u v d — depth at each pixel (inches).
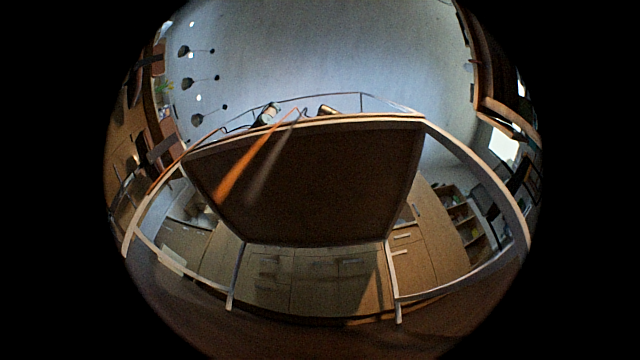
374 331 13.81
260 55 56.67
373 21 41.53
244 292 31.34
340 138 17.74
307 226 30.75
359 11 37.52
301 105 78.73
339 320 25.37
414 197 56.53
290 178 21.94
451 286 6.36
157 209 56.61
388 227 30.23
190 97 64.35
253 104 76.54
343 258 41.69
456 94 61.07
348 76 67.15
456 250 29.69
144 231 32.25
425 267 30.65
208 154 17.58
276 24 43.75
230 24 35.46
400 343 4.99
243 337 6.43
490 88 7.30
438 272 26.90
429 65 53.75
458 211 61.45
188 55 39.63
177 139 21.44
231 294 21.91
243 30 42.13
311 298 30.95
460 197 62.64
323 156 19.44
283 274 38.60
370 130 16.91
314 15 41.30
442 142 11.13
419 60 53.47
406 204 56.31
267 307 27.58
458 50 35.20
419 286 26.05
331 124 15.39
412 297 13.26
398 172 20.97
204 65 51.51
